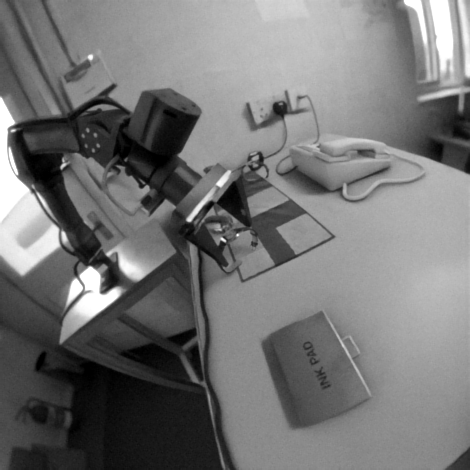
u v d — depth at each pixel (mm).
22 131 189
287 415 135
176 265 481
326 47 510
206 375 192
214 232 423
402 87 648
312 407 124
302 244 304
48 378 929
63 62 338
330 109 670
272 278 277
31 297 776
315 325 186
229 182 239
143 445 681
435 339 121
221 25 417
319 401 126
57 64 333
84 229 408
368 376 133
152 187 226
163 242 523
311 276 253
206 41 442
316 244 292
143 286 442
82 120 173
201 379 978
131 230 741
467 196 209
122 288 428
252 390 167
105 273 497
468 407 57
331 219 321
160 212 749
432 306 146
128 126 176
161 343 914
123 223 713
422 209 245
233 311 258
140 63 433
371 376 132
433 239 200
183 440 690
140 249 547
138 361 1196
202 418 781
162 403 898
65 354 1180
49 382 915
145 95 151
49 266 719
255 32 450
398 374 119
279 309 235
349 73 584
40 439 518
